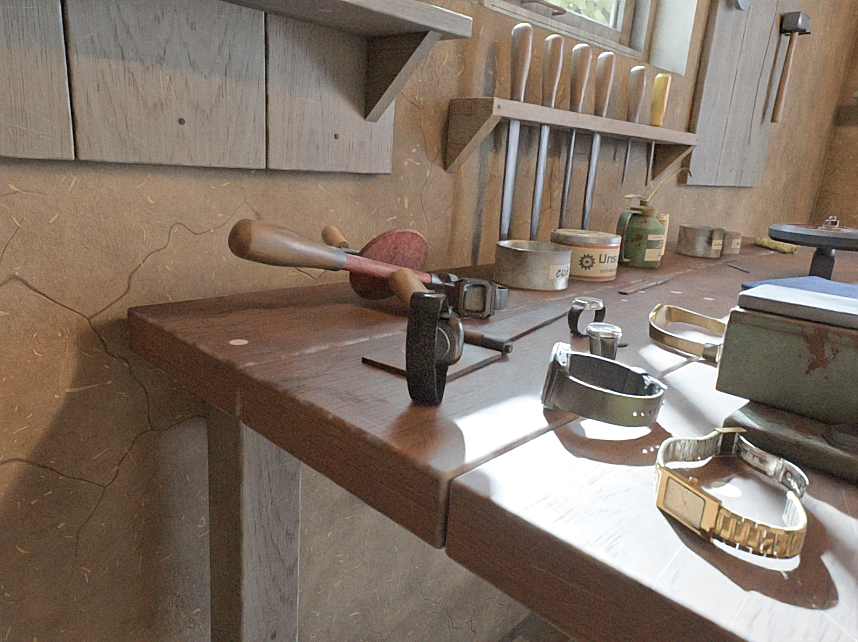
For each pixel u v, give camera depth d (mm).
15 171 509
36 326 545
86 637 643
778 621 224
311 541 845
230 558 629
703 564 253
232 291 673
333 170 709
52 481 583
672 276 950
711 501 264
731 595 235
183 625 726
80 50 505
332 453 372
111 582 649
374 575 960
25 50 480
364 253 602
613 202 1250
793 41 1644
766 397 391
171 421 656
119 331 596
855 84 2284
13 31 472
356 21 618
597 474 319
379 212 802
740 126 1604
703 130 1441
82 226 553
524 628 1057
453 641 1175
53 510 590
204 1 566
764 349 388
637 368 412
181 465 676
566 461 331
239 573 619
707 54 1377
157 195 593
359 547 920
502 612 1295
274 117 641
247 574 621
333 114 692
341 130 705
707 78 1392
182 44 560
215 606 670
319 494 836
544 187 1062
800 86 1952
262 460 603
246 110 617
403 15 589
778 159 1964
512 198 1003
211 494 640
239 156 622
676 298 784
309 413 384
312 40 654
